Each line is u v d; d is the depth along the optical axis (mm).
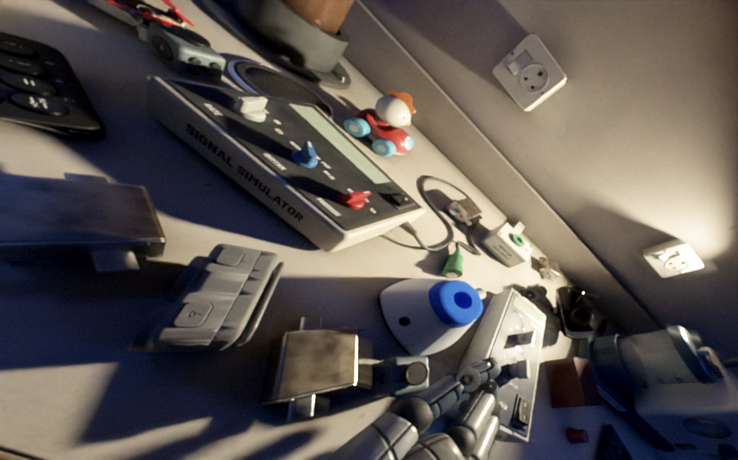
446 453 109
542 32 397
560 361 370
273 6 296
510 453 257
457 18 410
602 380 429
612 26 375
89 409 115
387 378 189
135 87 199
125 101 189
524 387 269
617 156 482
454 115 486
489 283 398
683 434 438
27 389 108
